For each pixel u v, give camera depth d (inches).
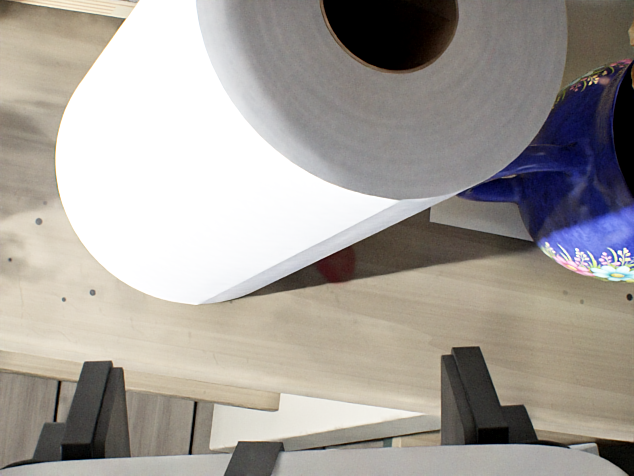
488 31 18.77
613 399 28.81
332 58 18.00
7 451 58.14
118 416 10.67
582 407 28.56
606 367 28.88
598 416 28.64
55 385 59.22
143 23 20.12
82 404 10.28
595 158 24.98
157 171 20.81
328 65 17.96
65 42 26.40
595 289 29.08
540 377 28.37
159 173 20.80
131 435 59.91
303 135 17.71
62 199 25.83
